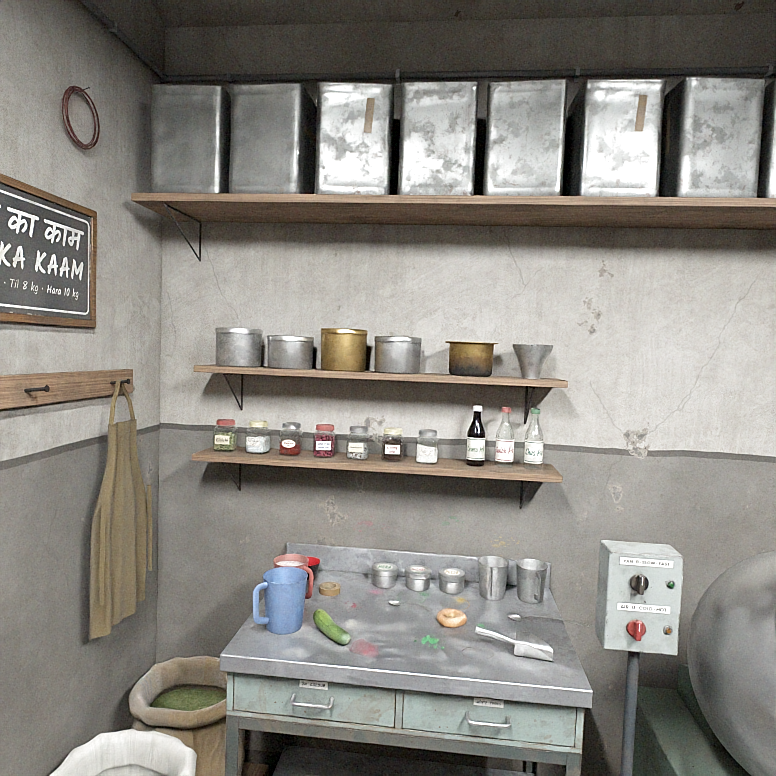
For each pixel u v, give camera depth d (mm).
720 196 1677
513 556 2063
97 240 1756
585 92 1705
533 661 1535
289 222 2070
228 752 1555
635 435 1993
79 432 1710
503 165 1745
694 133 1669
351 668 1473
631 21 1922
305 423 2120
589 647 2050
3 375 1389
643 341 1973
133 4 1890
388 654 1543
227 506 2171
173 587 2213
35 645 1563
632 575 1373
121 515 1843
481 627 1601
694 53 1906
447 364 2051
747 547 1972
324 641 1598
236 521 2170
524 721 1461
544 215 1826
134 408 2004
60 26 1553
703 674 1362
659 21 1913
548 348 1866
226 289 2126
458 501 2074
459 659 1531
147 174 2022
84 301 1687
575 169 1778
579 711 1444
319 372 1899
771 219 1769
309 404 2115
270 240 2098
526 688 1426
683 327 1956
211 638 2207
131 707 1837
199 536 2190
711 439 1966
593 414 2005
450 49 1991
